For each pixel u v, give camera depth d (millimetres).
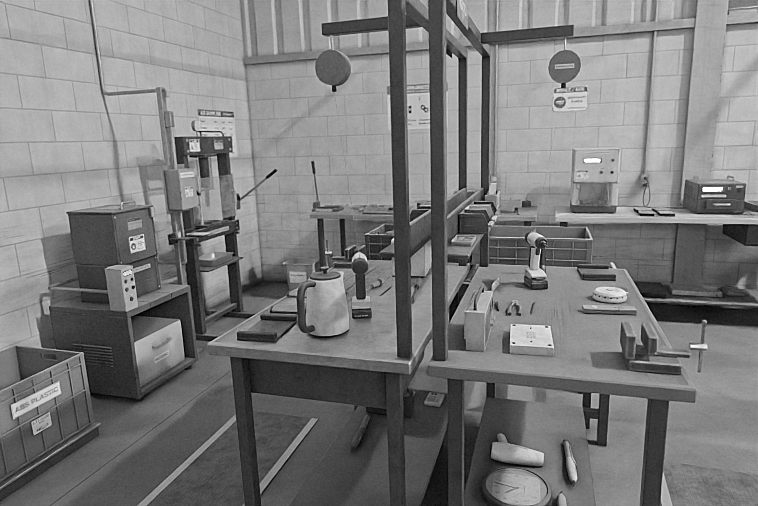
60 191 3516
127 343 3192
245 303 5286
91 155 3746
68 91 3550
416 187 5334
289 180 5727
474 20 4852
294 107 5536
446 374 1542
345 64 1849
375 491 2082
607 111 4688
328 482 2147
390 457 1714
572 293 2196
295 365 1802
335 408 3148
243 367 1821
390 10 1404
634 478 2423
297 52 5404
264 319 1956
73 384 2787
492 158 5059
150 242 3501
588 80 4681
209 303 5130
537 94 4826
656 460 1467
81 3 3627
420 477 2159
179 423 3035
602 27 4533
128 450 2781
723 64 4366
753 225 3908
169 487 2459
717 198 4071
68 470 2624
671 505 2233
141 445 2824
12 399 2466
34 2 3297
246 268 5753
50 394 2647
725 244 4635
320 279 1757
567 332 1766
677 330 4199
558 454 2284
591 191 4566
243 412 1851
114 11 3903
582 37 4624
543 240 2208
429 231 1819
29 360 2952
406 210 1508
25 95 3259
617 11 4508
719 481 2376
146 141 4256
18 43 3206
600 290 2095
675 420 2897
